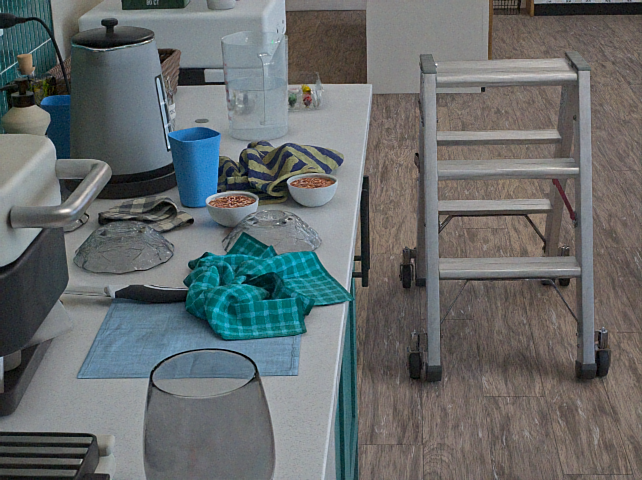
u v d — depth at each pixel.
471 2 5.760
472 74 3.007
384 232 4.087
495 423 2.840
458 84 3.010
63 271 0.843
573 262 3.020
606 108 5.569
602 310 3.432
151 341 1.222
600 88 5.939
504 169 2.984
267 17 2.312
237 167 1.730
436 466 2.667
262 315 1.249
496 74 3.000
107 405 1.098
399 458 2.704
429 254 2.986
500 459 2.687
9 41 2.032
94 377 1.150
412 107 5.681
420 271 3.587
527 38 7.165
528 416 2.867
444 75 3.005
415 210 4.292
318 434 1.038
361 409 2.923
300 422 1.059
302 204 1.614
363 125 1.991
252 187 1.668
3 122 1.608
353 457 2.350
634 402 2.916
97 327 1.260
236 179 1.652
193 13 2.314
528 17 7.818
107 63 1.613
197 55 2.330
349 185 1.691
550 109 5.578
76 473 0.878
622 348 3.198
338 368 1.172
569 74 2.980
